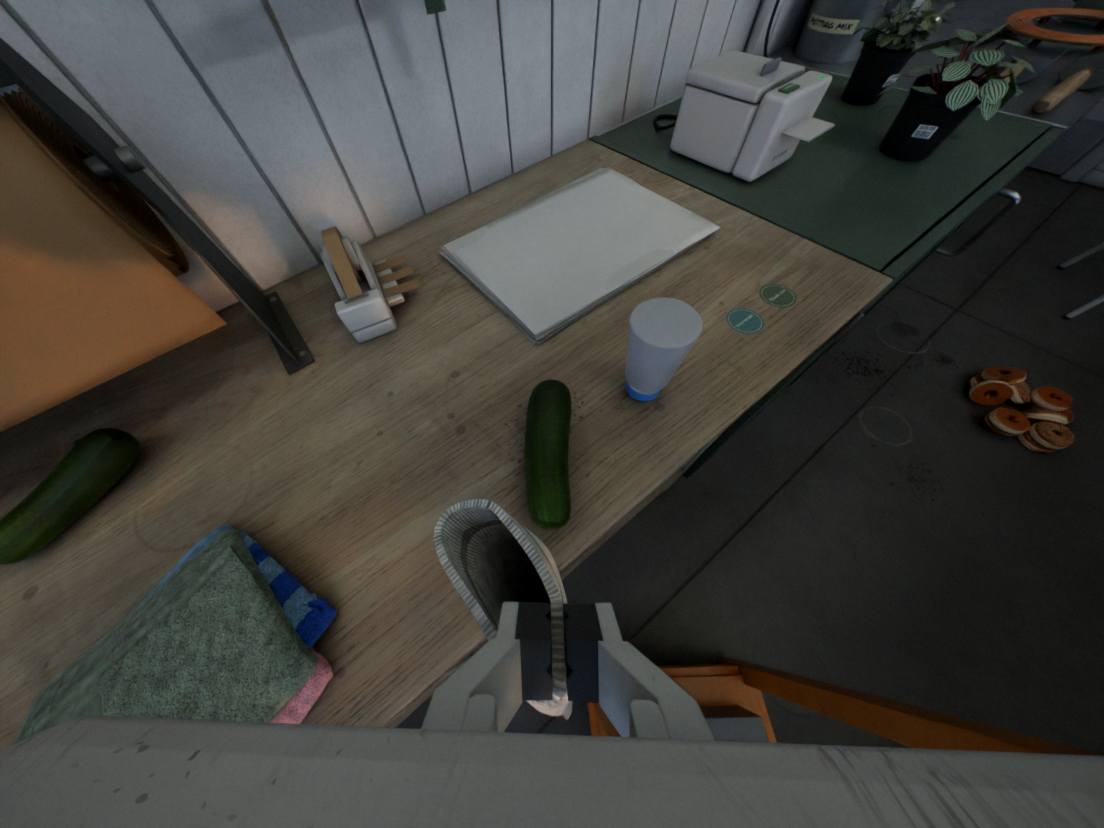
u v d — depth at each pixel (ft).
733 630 3.316
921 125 1.808
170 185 1.353
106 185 0.983
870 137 2.107
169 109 1.227
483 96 1.805
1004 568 3.410
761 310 1.466
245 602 0.891
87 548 1.152
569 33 1.852
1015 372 4.145
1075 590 3.280
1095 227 5.724
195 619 0.875
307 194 1.632
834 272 1.548
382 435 1.291
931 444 4.088
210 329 1.190
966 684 3.001
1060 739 2.793
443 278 1.725
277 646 0.835
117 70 1.113
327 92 1.441
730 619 3.362
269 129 1.411
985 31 2.661
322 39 1.334
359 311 1.407
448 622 0.968
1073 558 3.410
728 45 2.566
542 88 1.959
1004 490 3.773
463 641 0.942
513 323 1.525
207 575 0.931
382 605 1.001
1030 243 5.646
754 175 1.890
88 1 1.010
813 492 3.908
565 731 3.036
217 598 0.899
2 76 0.708
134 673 0.825
